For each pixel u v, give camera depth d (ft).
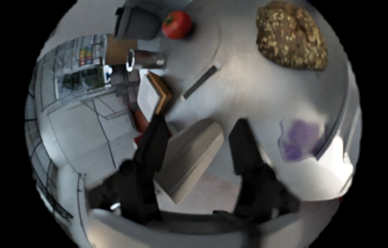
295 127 0.277
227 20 0.264
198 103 0.584
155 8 0.402
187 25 0.316
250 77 0.345
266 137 0.393
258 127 0.406
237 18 0.234
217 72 0.431
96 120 7.036
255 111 0.390
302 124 0.248
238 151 0.199
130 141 8.309
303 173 0.265
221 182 3.846
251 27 0.227
